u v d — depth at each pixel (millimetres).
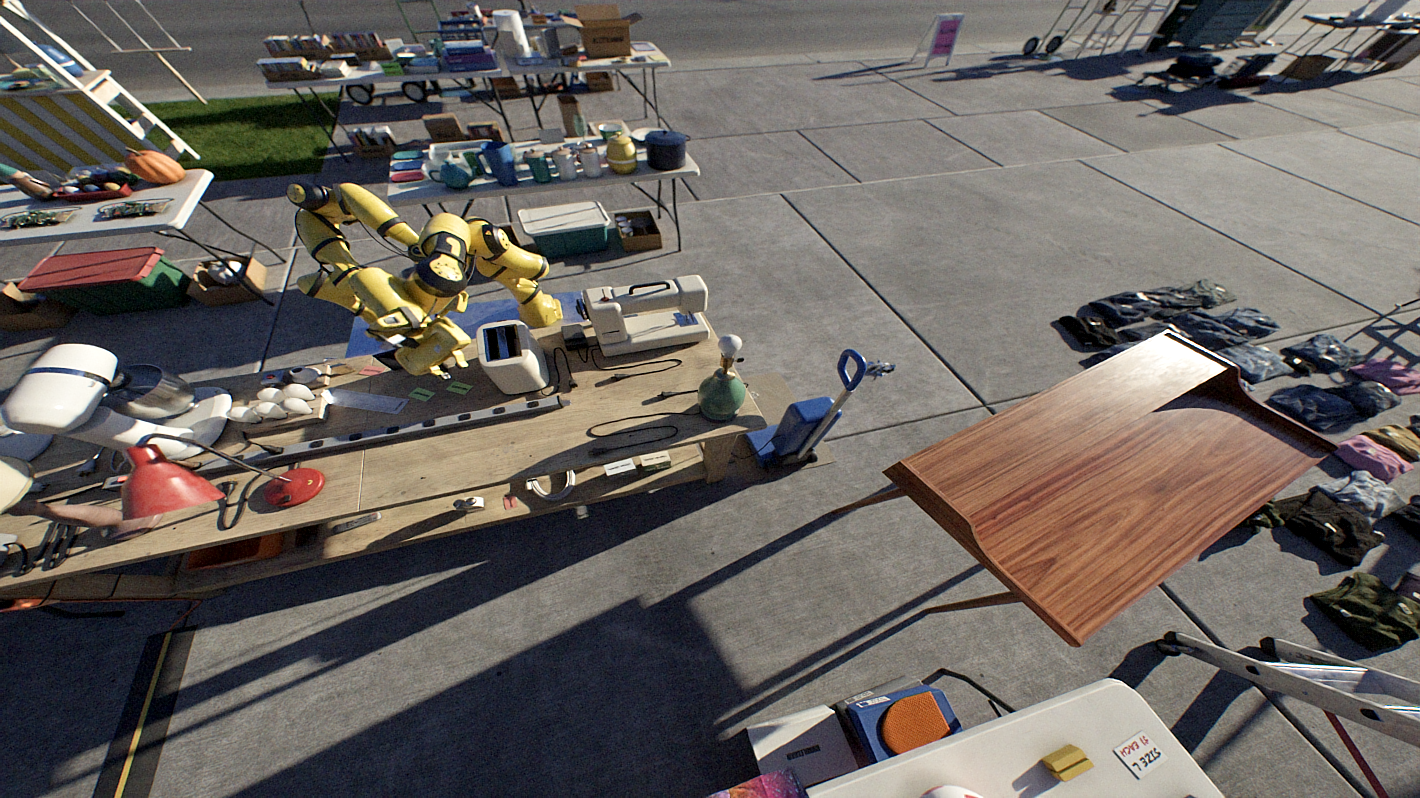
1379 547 1985
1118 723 1001
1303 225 3711
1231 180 4195
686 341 1531
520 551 1888
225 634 1671
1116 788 932
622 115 4833
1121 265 3293
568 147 2701
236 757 1453
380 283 867
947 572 1874
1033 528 1274
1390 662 1701
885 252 3328
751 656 1665
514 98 5068
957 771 943
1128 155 4489
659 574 1842
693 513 2012
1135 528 1281
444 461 1251
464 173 2350
